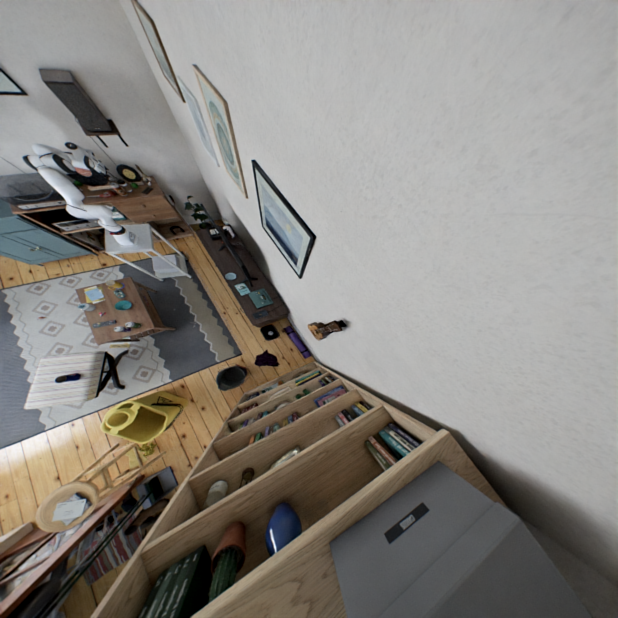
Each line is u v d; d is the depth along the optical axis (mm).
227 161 881
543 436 281
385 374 675
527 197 168
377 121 240
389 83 208
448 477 387
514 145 159
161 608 393
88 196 1636
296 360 2218
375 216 325
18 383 1704
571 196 149
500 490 455
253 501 552
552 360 219
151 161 1751
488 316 254
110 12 1020
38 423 1633
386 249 345
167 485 1636
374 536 333
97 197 1656
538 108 140
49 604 893
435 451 439
